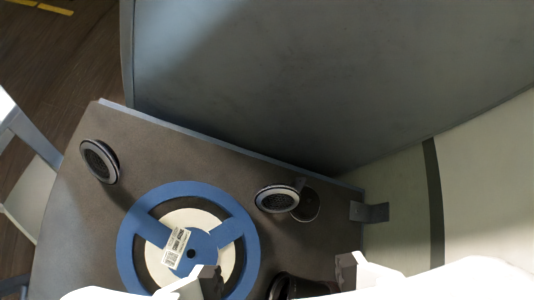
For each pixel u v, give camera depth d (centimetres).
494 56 16.0
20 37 92.9
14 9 92.2
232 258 26.9
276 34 21.6
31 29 98.2
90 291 7.7
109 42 124.8
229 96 32.1
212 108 35.4
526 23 11.0
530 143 17.1
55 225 19.4
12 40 89.2
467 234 22.8
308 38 21.4
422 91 24.1
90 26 121.2
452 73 20.3
